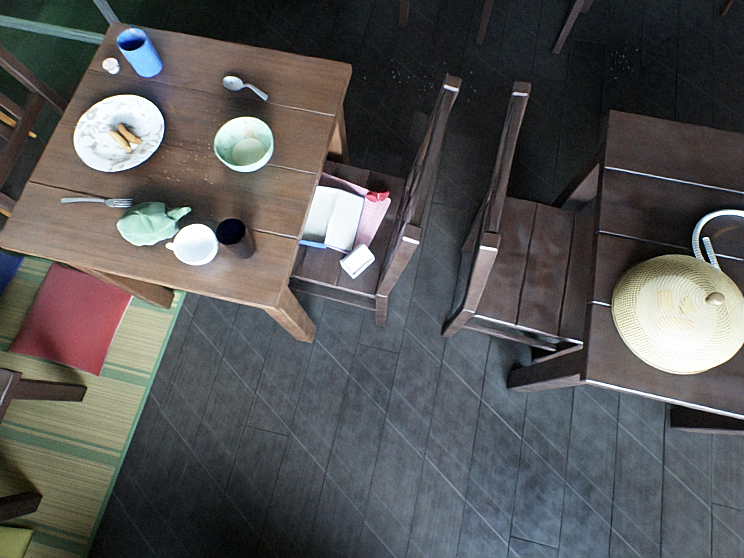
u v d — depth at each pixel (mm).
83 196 1124
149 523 1559
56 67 2182
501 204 883
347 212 1394
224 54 1255
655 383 960
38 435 1652
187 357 1735
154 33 1283
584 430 1628
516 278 1340
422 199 890
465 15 2238
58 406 1683
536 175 1954
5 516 1437
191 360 1731
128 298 1776
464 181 1950
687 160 1126
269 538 1538
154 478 1603
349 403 1671
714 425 1414
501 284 1336
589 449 1608
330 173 1462
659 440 1613
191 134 1175
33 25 1985
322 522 1550
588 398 1662
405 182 1447
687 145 1139
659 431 1622
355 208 1406
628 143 1144
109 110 1180
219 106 1201
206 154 1155
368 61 2161
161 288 1698
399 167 1977
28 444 1643
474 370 1701
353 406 1667
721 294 865
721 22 2196
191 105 1203
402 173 1968
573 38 2182
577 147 1993
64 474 1609
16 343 1721
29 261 1867
